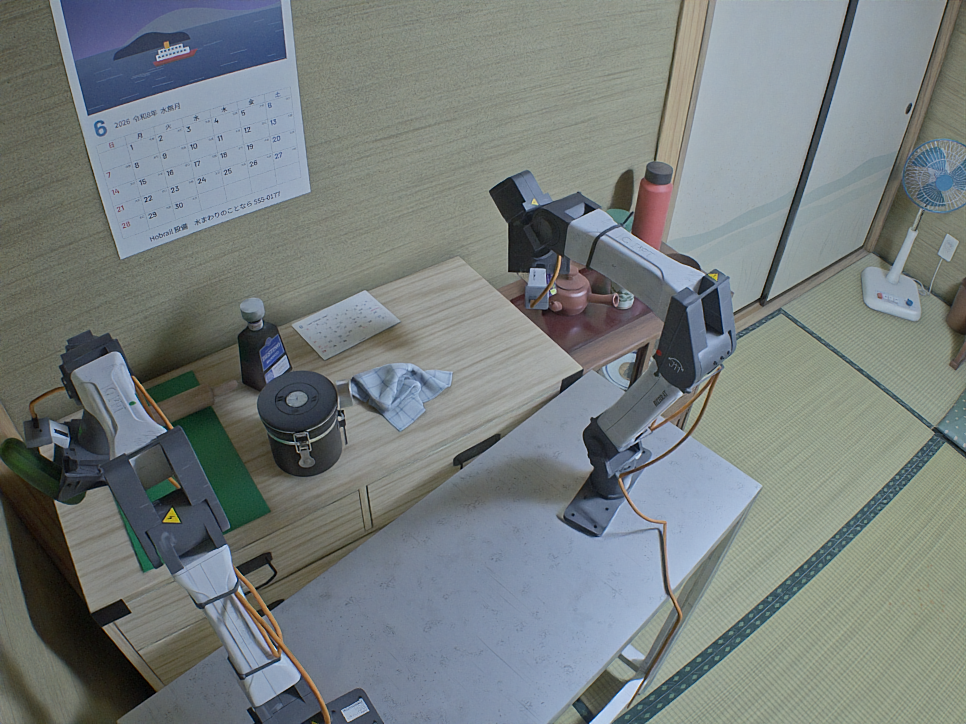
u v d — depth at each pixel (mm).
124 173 1080
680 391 913
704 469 1217
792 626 1961
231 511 1134
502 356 1415
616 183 1844
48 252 1076
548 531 1123
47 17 863
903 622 1951
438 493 1169
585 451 1240
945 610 1971
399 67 1271
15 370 1154
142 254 1189
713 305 869
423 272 1598
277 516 1135
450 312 1504
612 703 1673
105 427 712
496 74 1409
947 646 1880
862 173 2865
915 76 2664
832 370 2745
